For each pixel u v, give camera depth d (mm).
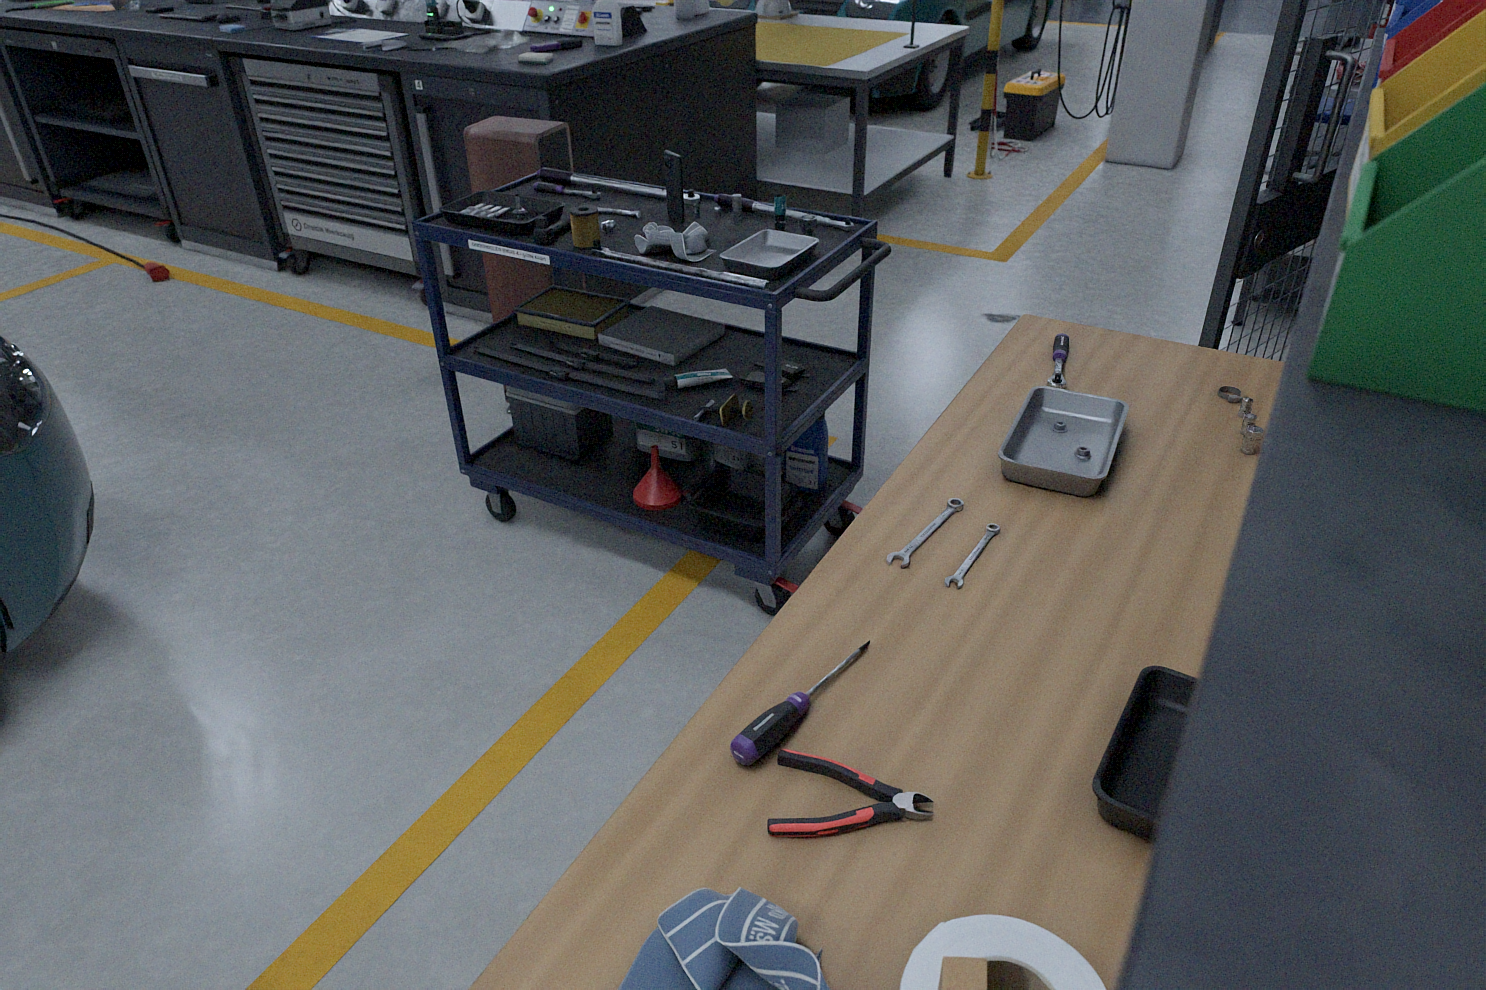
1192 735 285
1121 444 1531
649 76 3938
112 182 5291
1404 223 416
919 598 1234
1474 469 398
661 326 2753
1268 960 228
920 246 4855
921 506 1400
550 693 2377
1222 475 1455
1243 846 254
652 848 937
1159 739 1034
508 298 3308
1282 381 465
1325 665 307
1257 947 231
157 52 4364
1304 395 451
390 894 1933
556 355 2641
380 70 3897
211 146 4506
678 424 2367
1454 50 651
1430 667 306
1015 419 1519
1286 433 423
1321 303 536
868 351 2612
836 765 997
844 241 2319
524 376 2551
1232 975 225
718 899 854
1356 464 402
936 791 987
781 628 1191
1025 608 1215
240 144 4384
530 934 866
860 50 4862
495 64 3573
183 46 4255
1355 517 372
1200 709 293
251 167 4442
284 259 4705
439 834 2047
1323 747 280
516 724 2296
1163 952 230
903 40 5077
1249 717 290
